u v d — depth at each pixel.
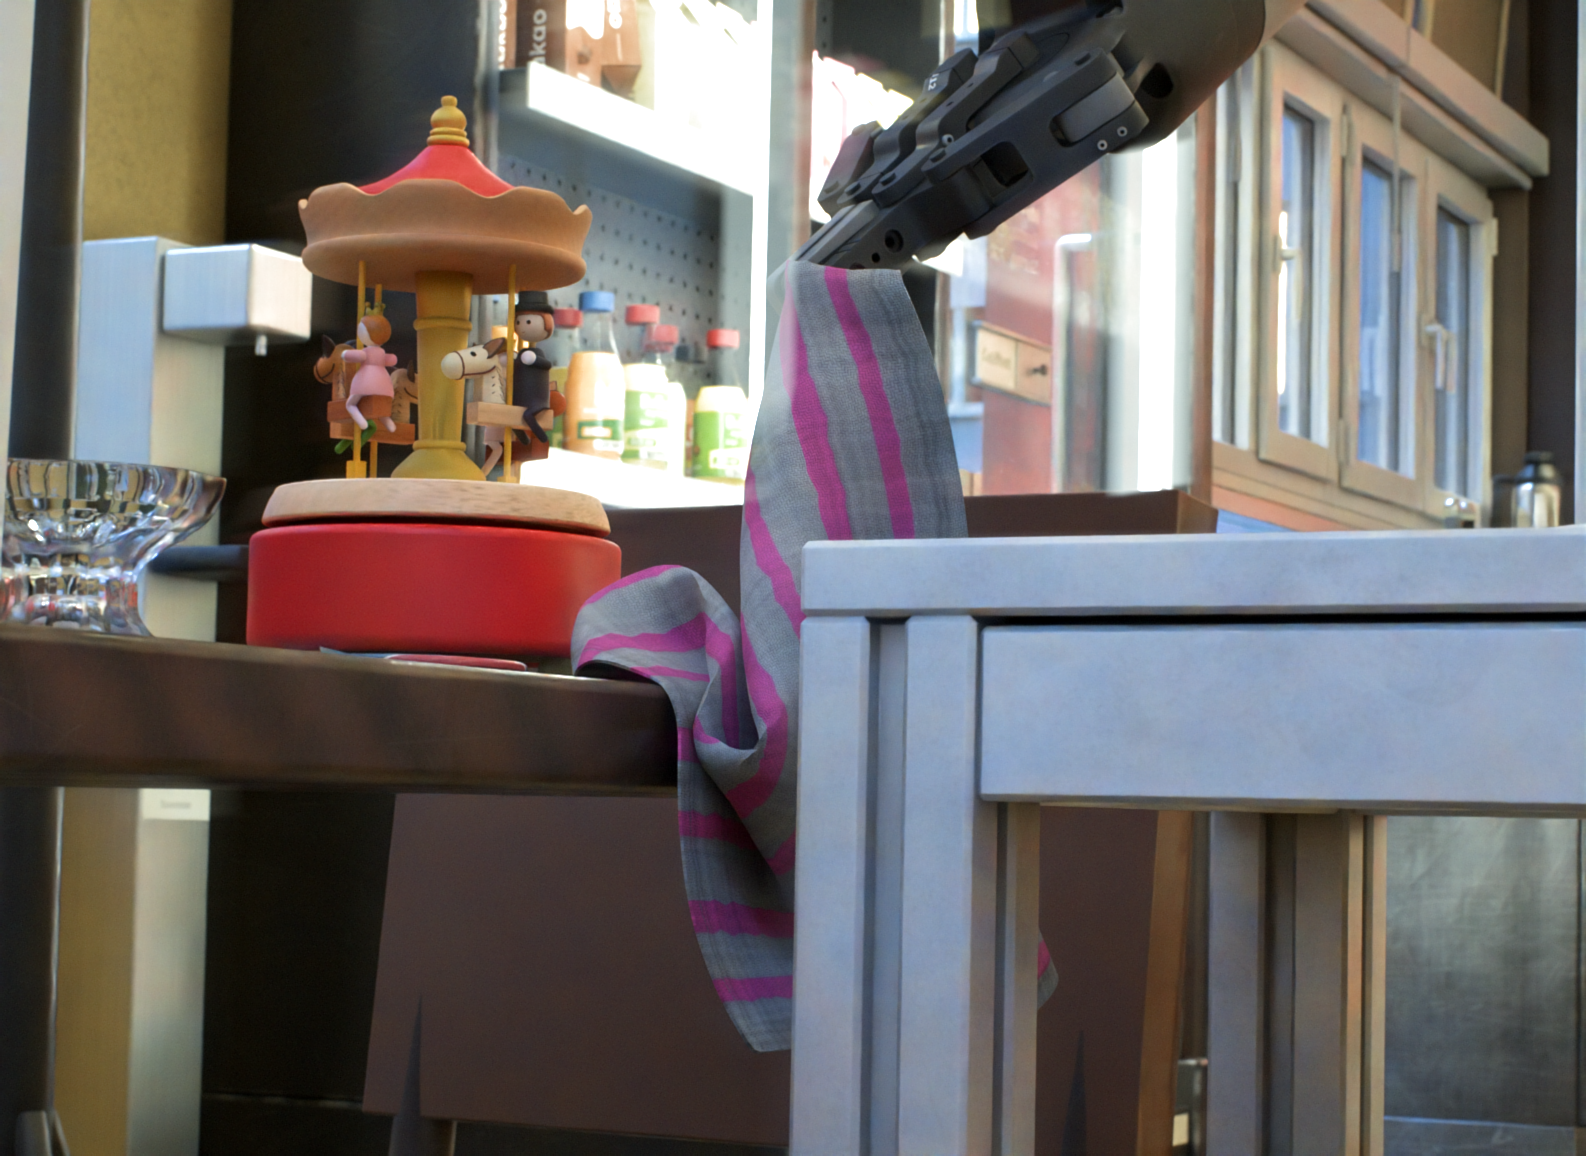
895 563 0.698
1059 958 1.473
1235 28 0.985
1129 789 0.675
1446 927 5.296
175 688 0.674
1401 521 6.853
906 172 0.940
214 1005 2.974
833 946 0.699
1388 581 0.653
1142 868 1.461
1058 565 0.683
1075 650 0.682
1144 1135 1.447
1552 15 7.493
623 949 1.589
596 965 1.596
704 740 0.860
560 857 1.618
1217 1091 0.940
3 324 0.689
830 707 0.703
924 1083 0.688
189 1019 2.802
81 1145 2.745
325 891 2.933
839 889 0.699
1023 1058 0.713
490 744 0.784
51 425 2.302
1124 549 0.677
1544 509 7.268
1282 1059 0.940
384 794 2.913
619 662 0.872
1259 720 0.665
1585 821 5.217
